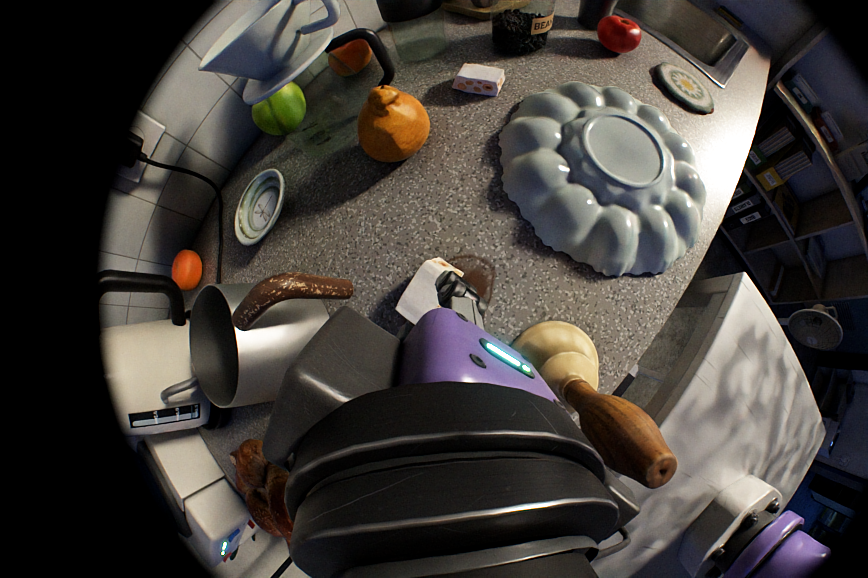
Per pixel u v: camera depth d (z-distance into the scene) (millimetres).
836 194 489
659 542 164
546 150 211
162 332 109
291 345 150
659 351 1125
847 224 411
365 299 211
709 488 171
